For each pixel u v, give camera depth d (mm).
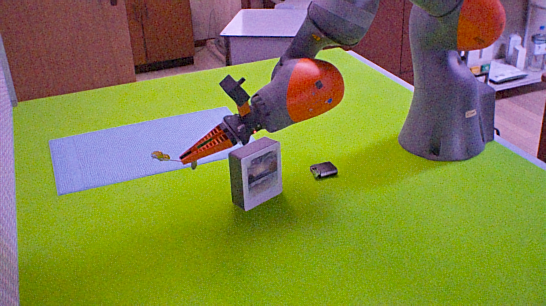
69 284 1253
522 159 1637
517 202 1453
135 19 4641
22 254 1352
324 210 1457
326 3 1266
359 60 2397
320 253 1309
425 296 1175
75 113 2047
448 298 1168
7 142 1687
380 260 1279
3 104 1819
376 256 1292
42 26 3167
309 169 1638
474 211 1427
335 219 1422
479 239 1329
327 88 1320
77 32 3245
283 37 2683
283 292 1203
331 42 1323
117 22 3302
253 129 1335
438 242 1326
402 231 1368
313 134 1827
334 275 1242
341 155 1701
